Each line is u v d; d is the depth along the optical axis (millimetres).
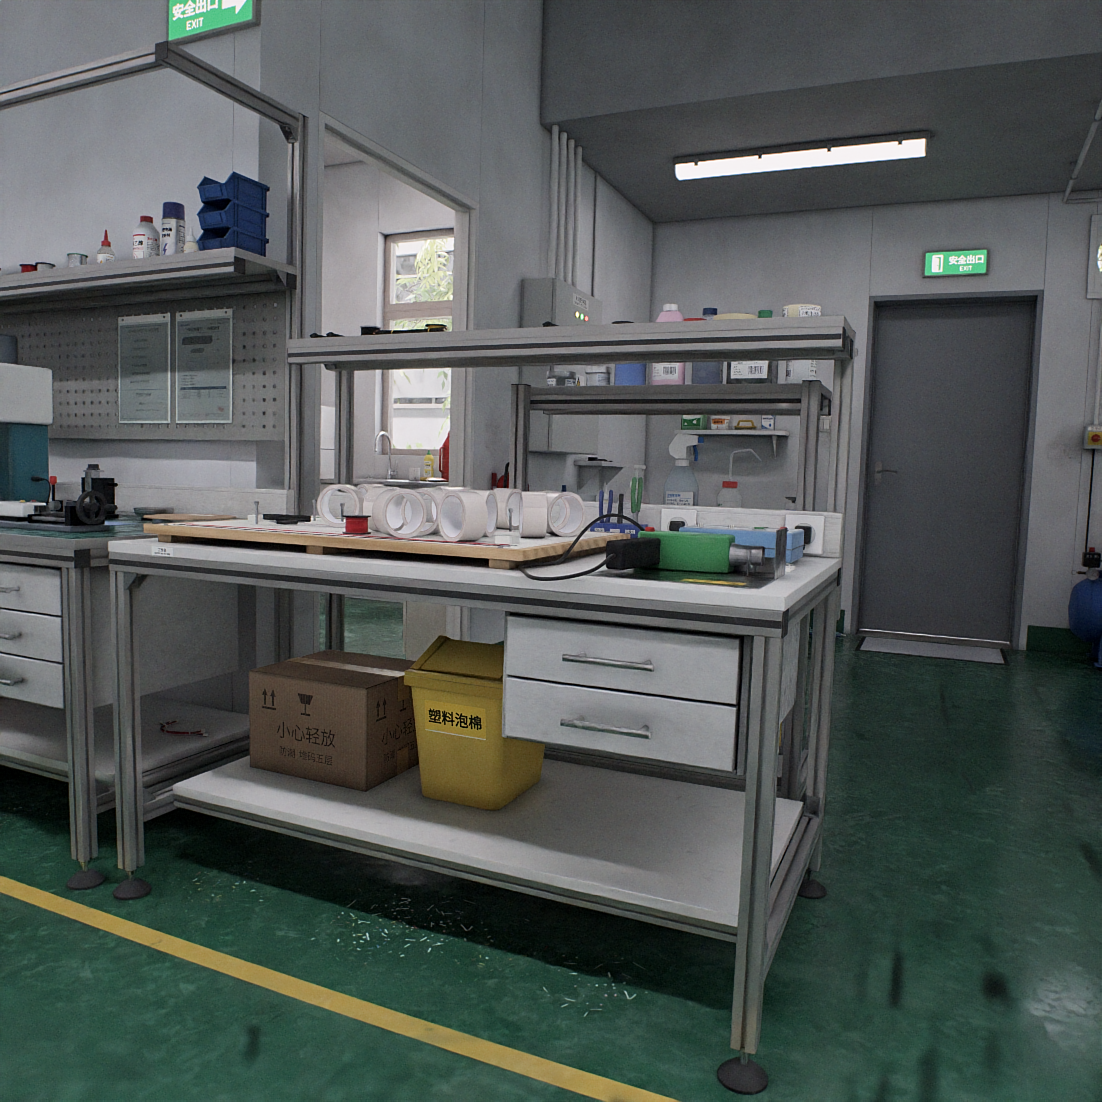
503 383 4042
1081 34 3274
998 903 1989
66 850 2120
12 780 2569
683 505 2295
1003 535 5305
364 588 1586
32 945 1691
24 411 2570
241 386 2556
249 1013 1512
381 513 1667
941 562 5459
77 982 1577
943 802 2629
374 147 3046
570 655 1400
